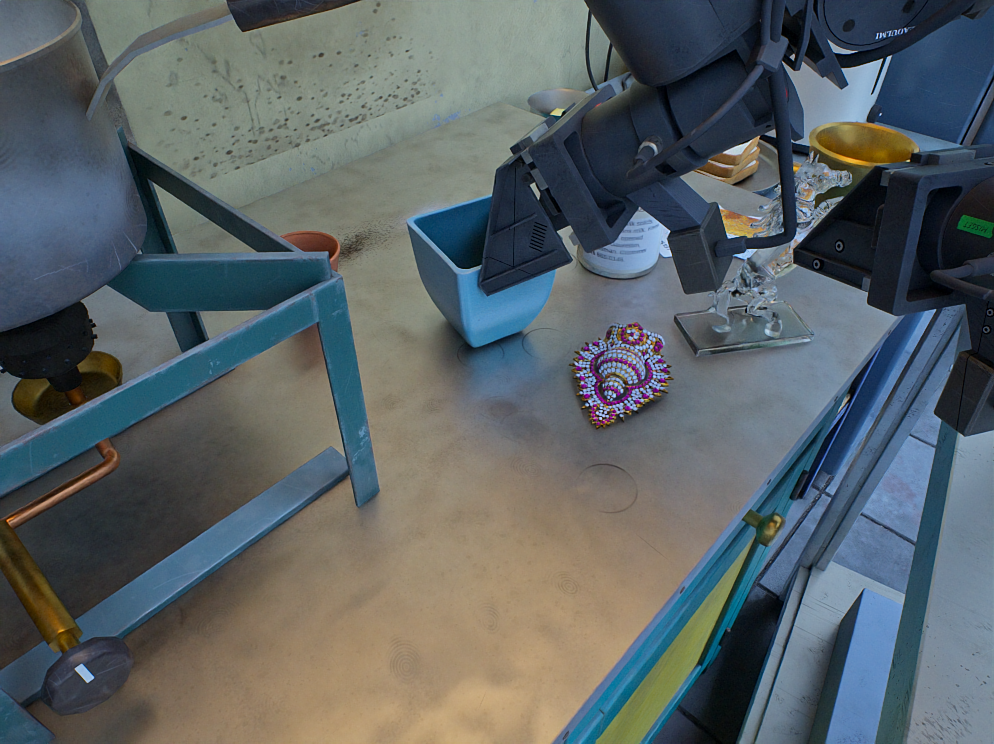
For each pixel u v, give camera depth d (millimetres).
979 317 352
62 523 421
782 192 376
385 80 839
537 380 517
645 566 401
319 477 440
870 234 392
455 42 893
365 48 797
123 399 271
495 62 963
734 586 906
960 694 348
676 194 412
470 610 380
